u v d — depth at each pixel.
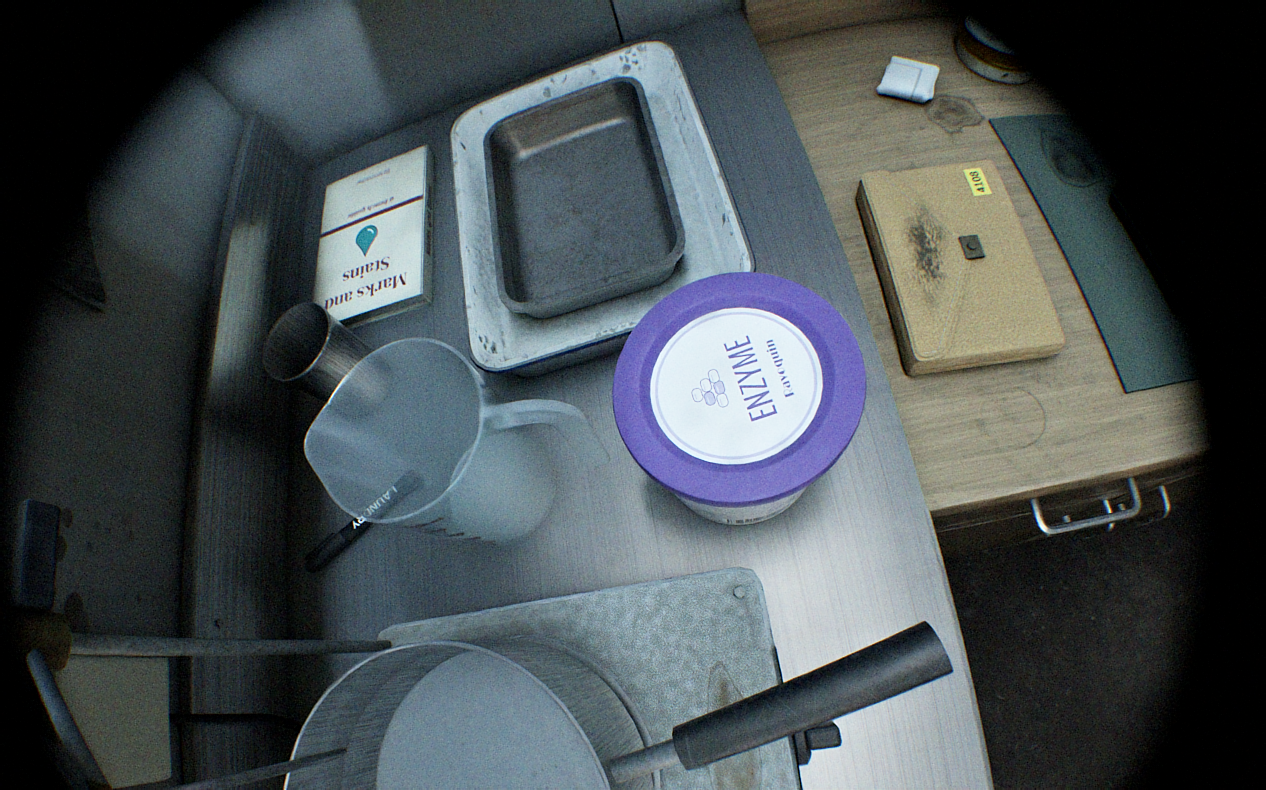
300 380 0.421
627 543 0.409
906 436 0.410
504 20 0.495
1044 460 0.378
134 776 0.296
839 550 0.368
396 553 0.461
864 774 0.333
